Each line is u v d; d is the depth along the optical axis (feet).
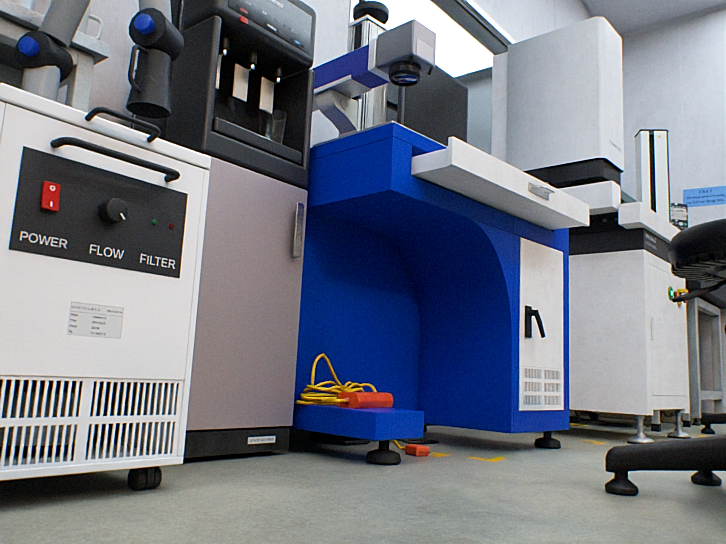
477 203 5.476
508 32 11.649
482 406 5.811
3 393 2.656
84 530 2.418
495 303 5.829
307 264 5.413
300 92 5.319
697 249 3.650
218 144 4.486
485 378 5.835
